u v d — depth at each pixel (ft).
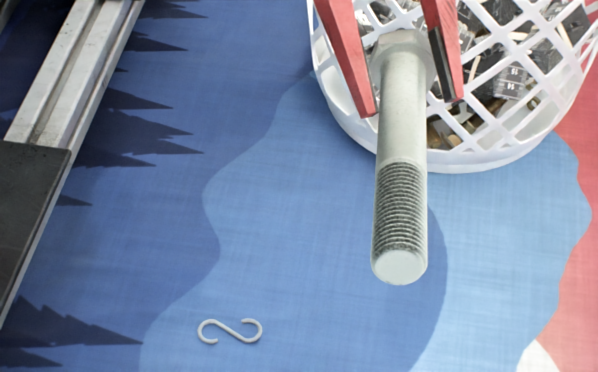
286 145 2.444
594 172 2.401
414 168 1.167
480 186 2.364
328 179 2.370
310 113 2.522
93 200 2.312
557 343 2.069
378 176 1.177
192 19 2.769
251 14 2.788
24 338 2.053
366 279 2.172
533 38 1.979
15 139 2.259
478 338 2.074
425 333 2.080
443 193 2.347
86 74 2.412
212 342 2.047
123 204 2.305
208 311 2.108
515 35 2.232
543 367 2.029
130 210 2.293
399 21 1.988
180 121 2.494
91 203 2.306
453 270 2.193
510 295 2.150
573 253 2.231
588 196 2.348
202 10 2.797
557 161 2.424
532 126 2.427
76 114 2.357
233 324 2.087
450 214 2.303
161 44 2.694
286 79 2.607
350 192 2.343
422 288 2.159
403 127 1.231
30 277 2.159
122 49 2.660
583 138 2.480
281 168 2.391
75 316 2.093
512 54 2.007
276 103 2.545
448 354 2.046
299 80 2.605
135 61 2.645
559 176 2.390
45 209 2.103
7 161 2.186
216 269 2.183
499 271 2.193
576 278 2.184
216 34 2.727
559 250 2.236
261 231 2.258
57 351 2.034
